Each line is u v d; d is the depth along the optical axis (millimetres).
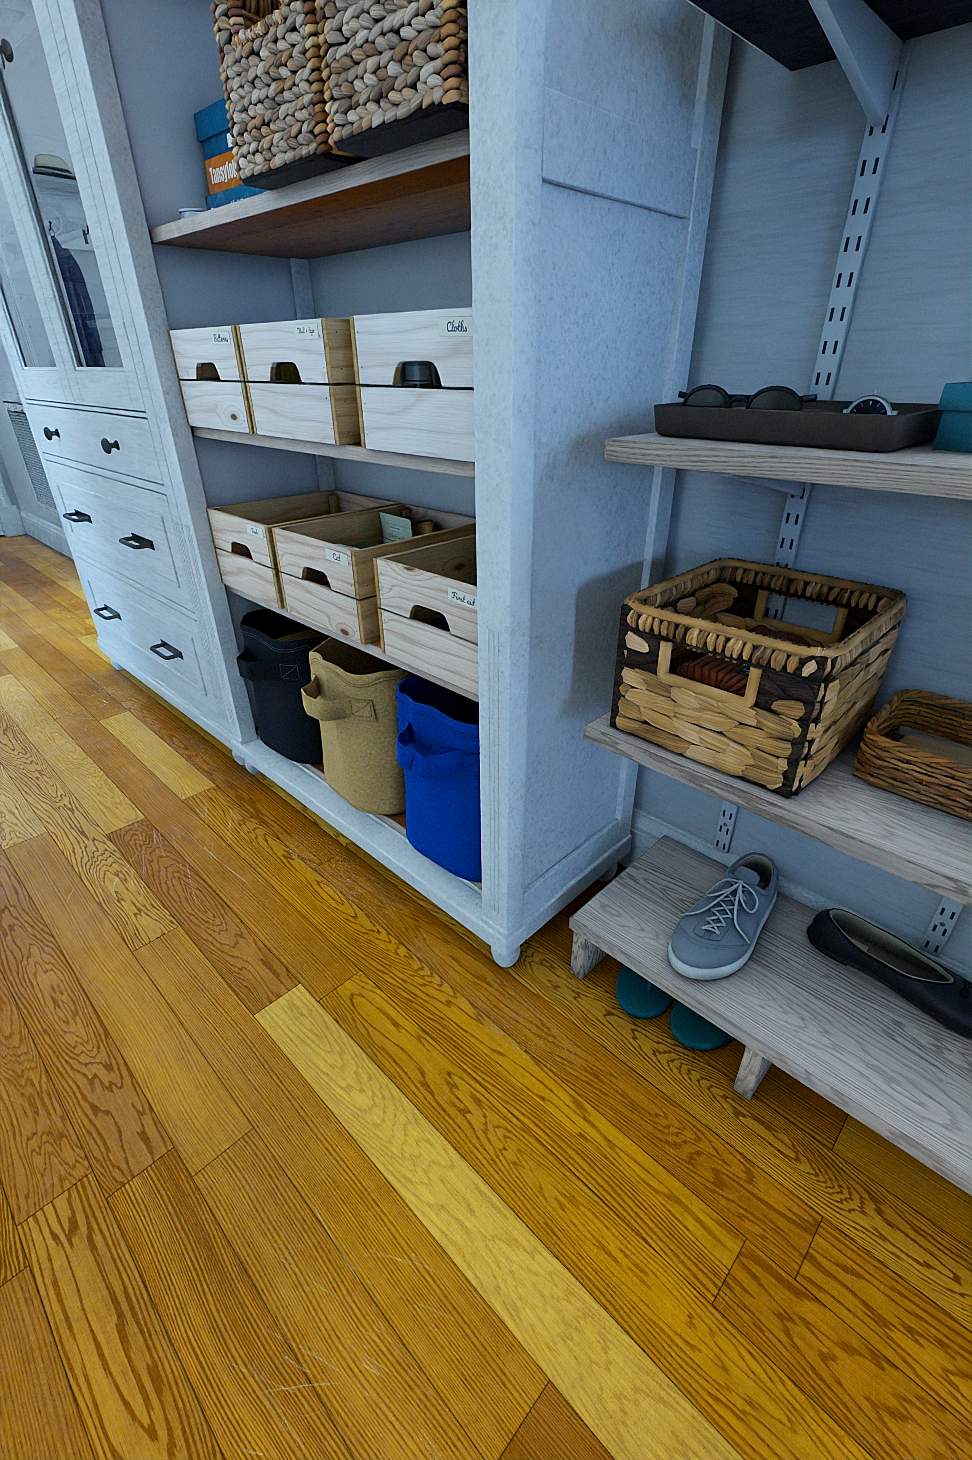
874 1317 681
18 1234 749
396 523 1210
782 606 888
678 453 618
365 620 1028
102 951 1109
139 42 981
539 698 865
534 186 568
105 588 1815
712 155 725
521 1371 646
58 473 1750
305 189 783
